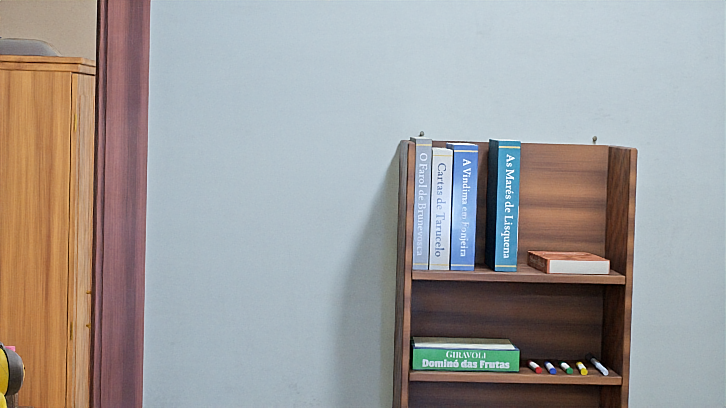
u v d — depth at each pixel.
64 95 5.799
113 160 2.691
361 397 2.735
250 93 2.700
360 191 2.716
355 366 2.732
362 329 2.729
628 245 2.560
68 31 7.056
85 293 6.156
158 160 2.700
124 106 2.687
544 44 2.716
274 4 2.694
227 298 2.717
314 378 2.730
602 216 2.729
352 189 2.716
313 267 2.720
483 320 2.731
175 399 2.723
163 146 2.699
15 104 5.794
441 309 2.727
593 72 2.721
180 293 2.713
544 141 2.724
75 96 5.802
